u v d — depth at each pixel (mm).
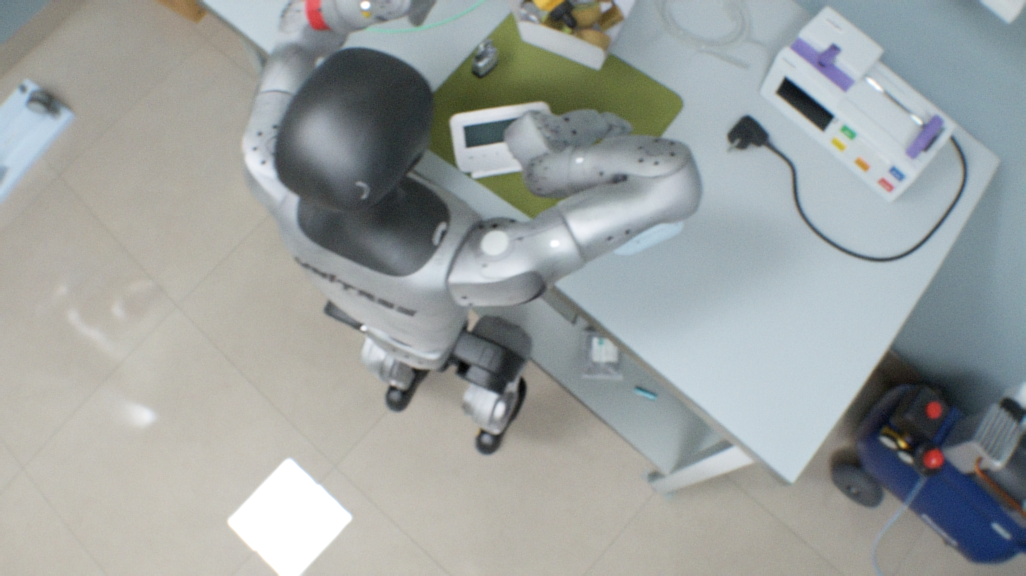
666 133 1095
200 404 1836
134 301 1925
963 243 1299
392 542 1727
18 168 2041
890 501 1729
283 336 1889
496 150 1041
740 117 1103
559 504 1750
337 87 577
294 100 591
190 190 2026
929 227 1043
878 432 1529
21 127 2087
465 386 1843
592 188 755
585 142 920
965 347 1513
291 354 1874
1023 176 1075
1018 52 922
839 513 1725
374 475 1777
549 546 1719
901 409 1456
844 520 1719
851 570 1680
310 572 1706
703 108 1108
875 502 1627
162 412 1830
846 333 994
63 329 1903
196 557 1716
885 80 1024
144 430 1816
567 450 1790
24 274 1957
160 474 1780
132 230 1991
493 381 1141
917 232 1041
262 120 786
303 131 573
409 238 734
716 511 1736
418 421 1817
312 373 1858
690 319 1005
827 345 990
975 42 971
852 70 999
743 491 1749
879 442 1524
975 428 1320
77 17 2245
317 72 596
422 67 1137
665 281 1022
